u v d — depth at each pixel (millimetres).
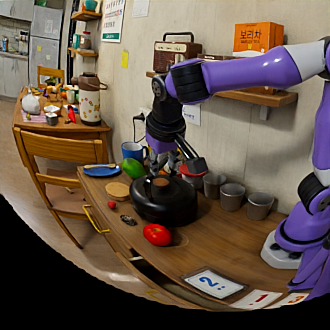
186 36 724
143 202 320
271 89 426
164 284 120
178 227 322
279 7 523
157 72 681
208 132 612
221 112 592
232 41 600
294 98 445
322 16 451
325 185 226
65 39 2748
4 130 947
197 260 204
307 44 268
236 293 89
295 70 247
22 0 2214
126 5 1085
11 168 513
